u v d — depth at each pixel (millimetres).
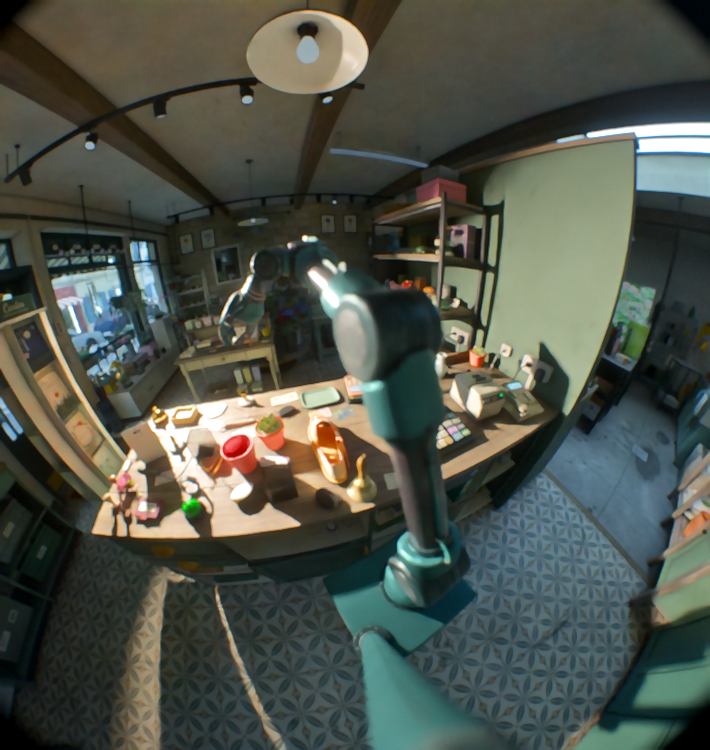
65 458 366
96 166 729
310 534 720
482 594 712
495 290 1026
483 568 843
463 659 434
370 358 216
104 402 1634
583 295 559
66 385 420
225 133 1166
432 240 1429
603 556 582
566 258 584
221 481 561
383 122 1297
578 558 663
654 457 951
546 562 738
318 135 1318
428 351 226
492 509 1174
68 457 380
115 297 1682
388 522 818
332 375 2938
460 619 623
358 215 4617
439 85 715
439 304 1071
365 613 333
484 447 641
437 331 230
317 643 585
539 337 820
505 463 928
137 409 1994
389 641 265
